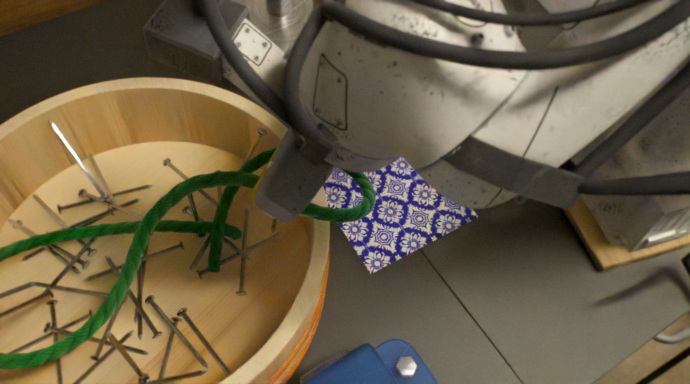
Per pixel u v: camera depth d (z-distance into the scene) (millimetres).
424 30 248
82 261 571
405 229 635
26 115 567
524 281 613
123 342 526
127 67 739
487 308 595
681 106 532
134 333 544
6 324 542
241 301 564
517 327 586
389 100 267
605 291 611
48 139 594
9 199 591
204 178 460
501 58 235
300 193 362
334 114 295
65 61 739
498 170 266
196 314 556
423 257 621
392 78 259
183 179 633
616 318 596
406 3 248
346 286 600
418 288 602
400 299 595
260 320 555
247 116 588
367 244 623
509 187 268
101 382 520
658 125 561
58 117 584
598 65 250
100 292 557
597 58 229
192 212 565
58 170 626
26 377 519
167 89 595
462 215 648
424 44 240
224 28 278
